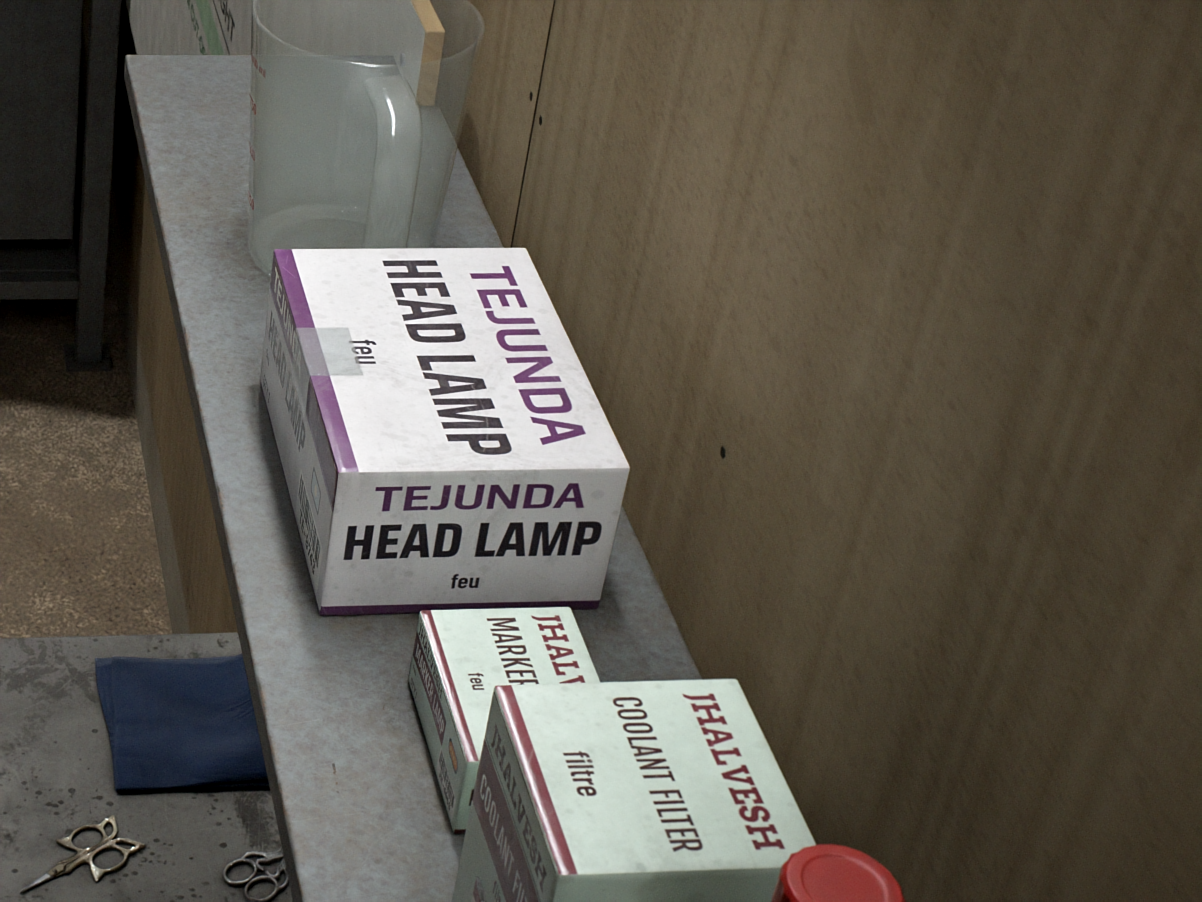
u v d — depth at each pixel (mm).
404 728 1112
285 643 1163
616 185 1346
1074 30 823
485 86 1642
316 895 1015
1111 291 799
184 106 1678
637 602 1205
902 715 970
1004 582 879
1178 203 757
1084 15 816
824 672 1051
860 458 1009
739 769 890
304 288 1276
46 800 2010
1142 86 778
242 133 1646
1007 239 874
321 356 1217
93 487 3879
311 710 1120
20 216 4062
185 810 2008
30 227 4077
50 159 3999
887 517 982
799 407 1077
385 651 1161
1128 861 792
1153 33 771
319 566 1179
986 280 891
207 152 1618
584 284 1411
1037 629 854
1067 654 832
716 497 1187
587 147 1402
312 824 1053
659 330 1273
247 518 1251
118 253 4358
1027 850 863
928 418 942
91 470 3921
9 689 2133
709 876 845
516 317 1261
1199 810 749
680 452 1241
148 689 2131
